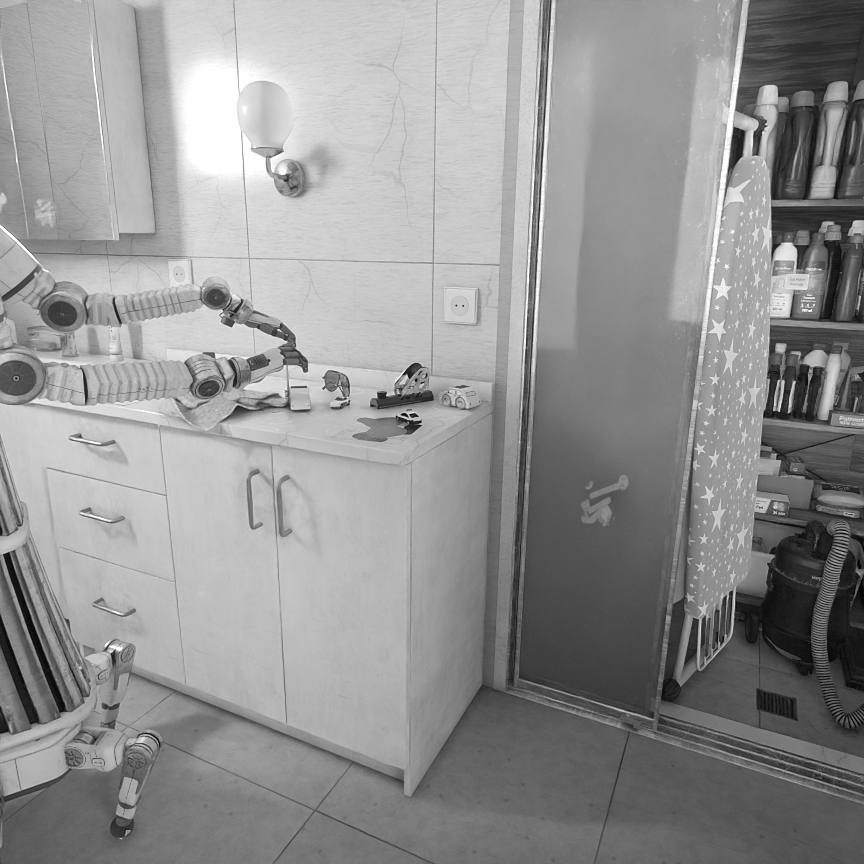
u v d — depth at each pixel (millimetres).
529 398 1673
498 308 1636
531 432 1692
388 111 1639
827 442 2340
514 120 1511
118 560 1773
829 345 2289
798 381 2100
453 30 1523
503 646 1867
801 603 1924
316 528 1437
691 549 1732
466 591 1703
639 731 1751
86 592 1874
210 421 1467
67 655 1367
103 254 2196
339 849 1402
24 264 1370
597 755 1671
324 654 1518
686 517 1741
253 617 1593
